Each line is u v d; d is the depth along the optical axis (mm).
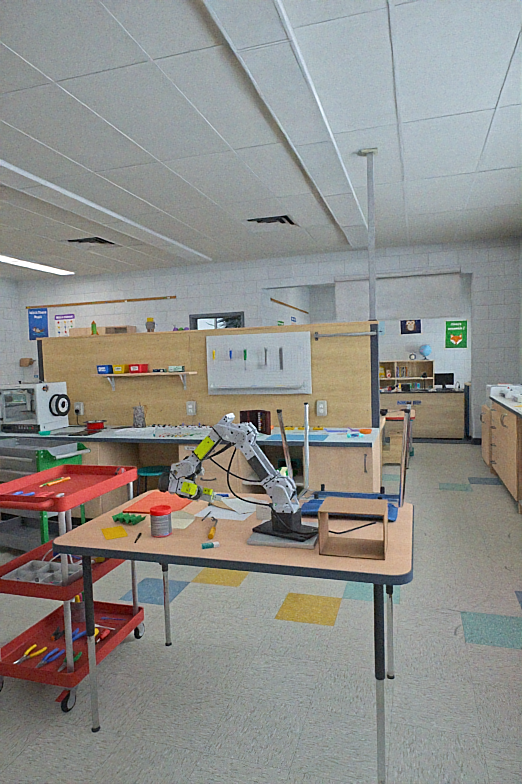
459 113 3350
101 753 1745
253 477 3834
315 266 7799
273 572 1520
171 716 1917
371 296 3974
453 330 10839
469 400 7706
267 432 3815
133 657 2308
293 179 4493
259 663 2233
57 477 2444
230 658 2277
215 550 1644
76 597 2427
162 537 1781
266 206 5265
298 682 2094
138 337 4563
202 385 4417
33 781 1637
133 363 4597
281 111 3150
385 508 1572
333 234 6564
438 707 1920
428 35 2518
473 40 2570
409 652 2280
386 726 1830
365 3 2275
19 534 3818
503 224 6320
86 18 2317
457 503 4510
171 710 1950
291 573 1503
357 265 7616
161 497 2271
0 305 9006
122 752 1747
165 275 8537
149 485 4641
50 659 2102
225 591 2937
